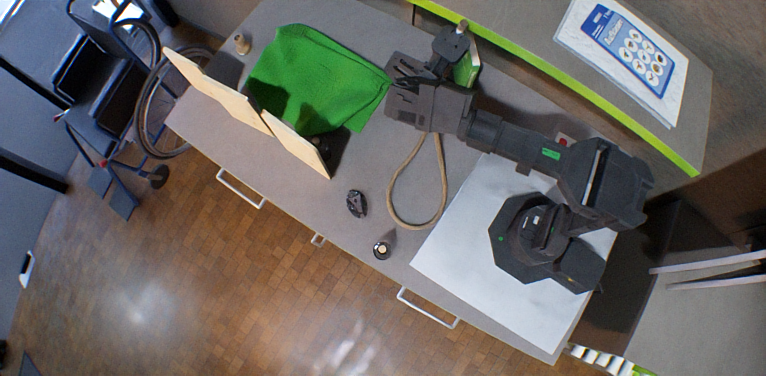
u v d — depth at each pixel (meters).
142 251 1.739
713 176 0.727
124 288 1.683
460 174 0.904
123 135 1.383
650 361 0.777
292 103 0.945
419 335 1.639
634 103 0.485
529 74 0.920
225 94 0.767
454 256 0.842
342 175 0.906
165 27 2.122
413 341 1.632
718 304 0.803
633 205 0.414
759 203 0.643
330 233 0.871
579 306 0.802
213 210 1.799
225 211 1.797
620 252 1.140
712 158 0.686
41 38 2.213
